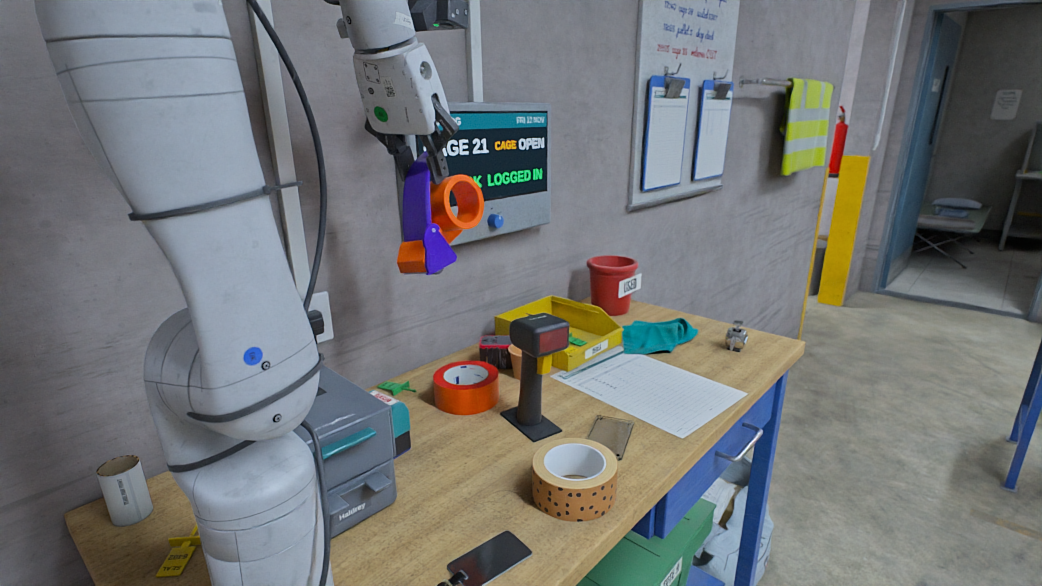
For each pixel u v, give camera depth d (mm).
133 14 285
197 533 670
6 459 654
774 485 2181
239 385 367
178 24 299
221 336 353
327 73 845
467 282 1164
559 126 1280
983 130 6119
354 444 624
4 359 634
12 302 629
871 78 3669
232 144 337
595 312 1228
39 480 683
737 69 1931
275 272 379
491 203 1105
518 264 1275
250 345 367
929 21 3815
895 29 3583
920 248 5894
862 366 3190
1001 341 3527
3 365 634
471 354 1160
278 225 838
